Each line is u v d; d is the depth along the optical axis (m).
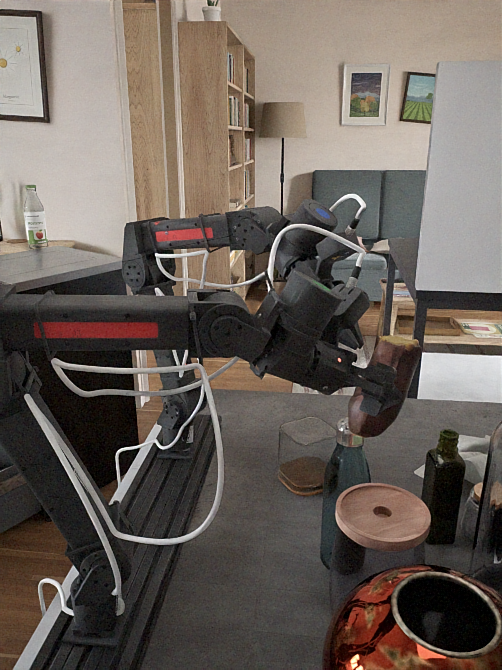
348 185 4.947
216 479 1.080
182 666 0.696
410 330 3.473
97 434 2.106
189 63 3.370
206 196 3.630
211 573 0.846
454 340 3.378
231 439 1.223
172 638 0.735
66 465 0.533
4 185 2.574
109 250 2.625
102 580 0.643
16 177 2.555
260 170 5.128
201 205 3.653
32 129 2.474
